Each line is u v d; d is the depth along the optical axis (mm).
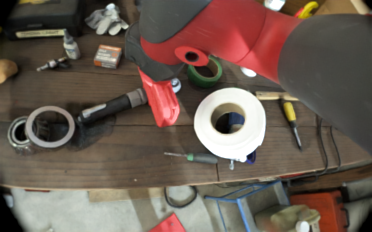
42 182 320
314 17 147
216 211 1268
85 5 526
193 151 433
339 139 588
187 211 1220
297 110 588
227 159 447
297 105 598
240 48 216
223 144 372
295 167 489
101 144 385
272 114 550
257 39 208
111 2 581
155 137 423
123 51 505
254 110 382
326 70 107
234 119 447
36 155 337
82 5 490
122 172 372
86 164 359
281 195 949
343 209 1038
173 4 177
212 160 414
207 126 402
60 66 427
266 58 207
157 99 337
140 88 469
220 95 426
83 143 374
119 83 459
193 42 218
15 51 416
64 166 345
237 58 231
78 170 350
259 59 217
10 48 415
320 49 114
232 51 221
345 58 92
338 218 1028
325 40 112
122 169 375
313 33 128
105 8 519
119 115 423
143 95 419
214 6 186
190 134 450
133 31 274
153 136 423
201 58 236
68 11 412
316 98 122
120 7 581
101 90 438
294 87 151
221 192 1338
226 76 567
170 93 322
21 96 376
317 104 124
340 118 102
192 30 200
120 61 488
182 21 189
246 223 842
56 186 325
